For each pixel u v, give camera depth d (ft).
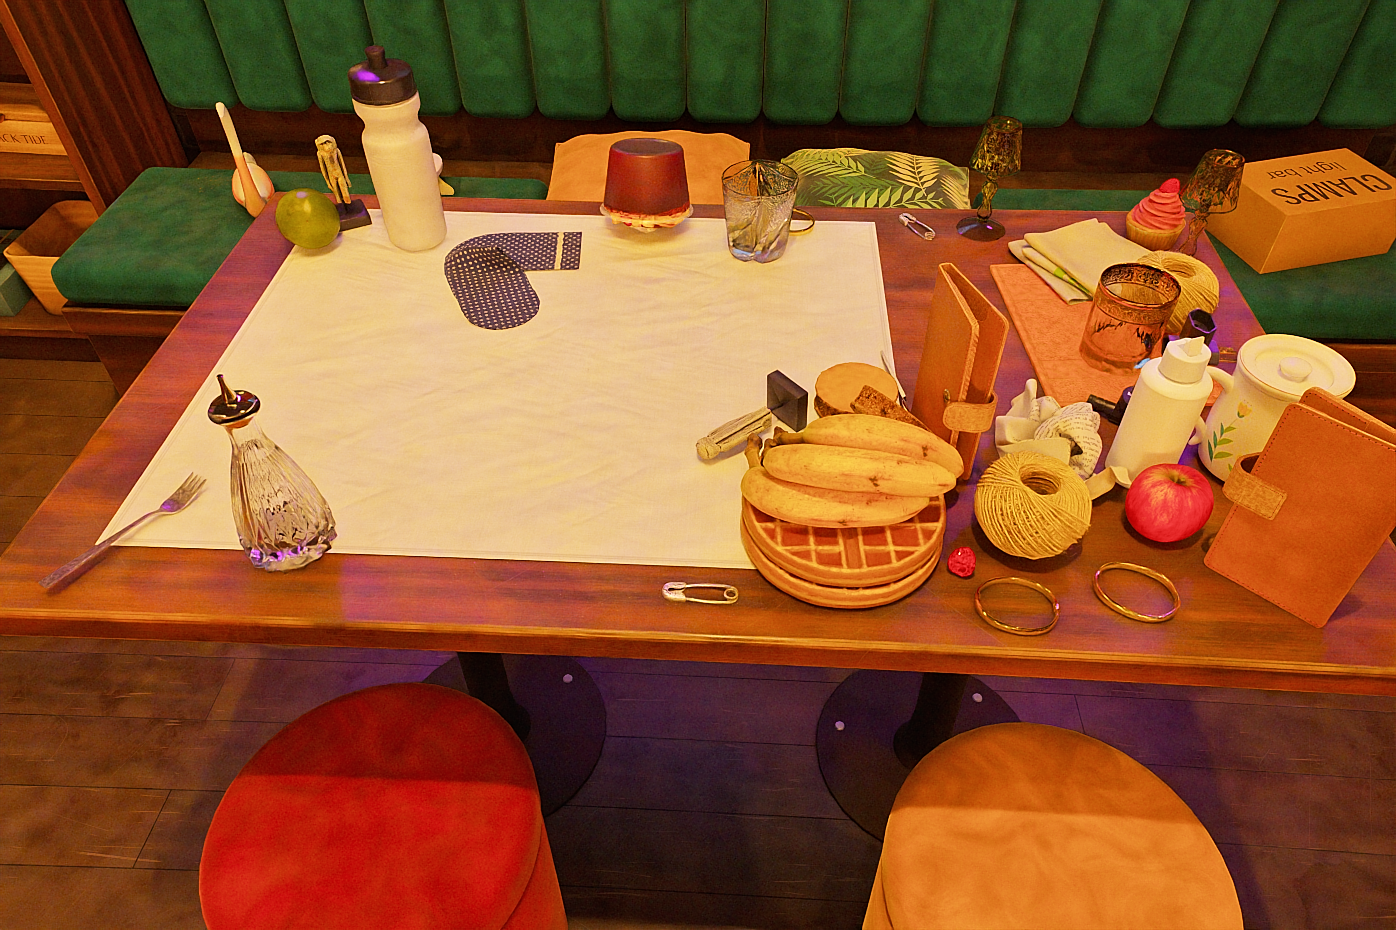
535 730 5.144
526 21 6.315
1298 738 5.143
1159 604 2.683
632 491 2.995
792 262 3.910
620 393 3.331
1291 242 5.403
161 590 2.739
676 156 3.862
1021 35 6.107
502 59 6.360
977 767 3.415
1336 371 2.786
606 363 3.450
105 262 5.666
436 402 3.302
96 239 5.839
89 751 5.130
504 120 6.911
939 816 3.289
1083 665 2.586
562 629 2.634
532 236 4.046
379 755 3.457
